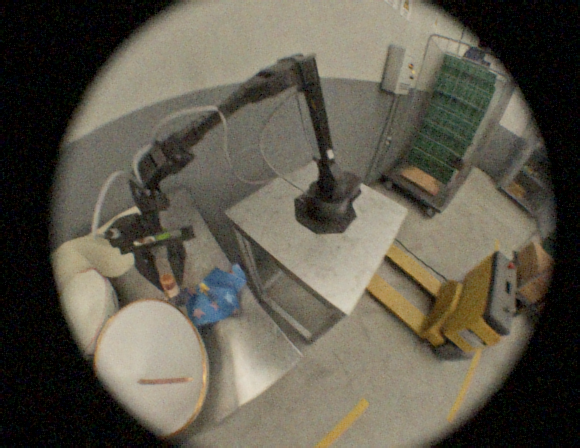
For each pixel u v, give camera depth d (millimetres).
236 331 332
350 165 1538
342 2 504
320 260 476
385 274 1402
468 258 1533
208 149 636
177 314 272
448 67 1359
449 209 2047
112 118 328
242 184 869
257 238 510
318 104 309
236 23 385
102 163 369
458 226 1846
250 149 777
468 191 2443
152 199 247
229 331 330
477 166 3294
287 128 843
